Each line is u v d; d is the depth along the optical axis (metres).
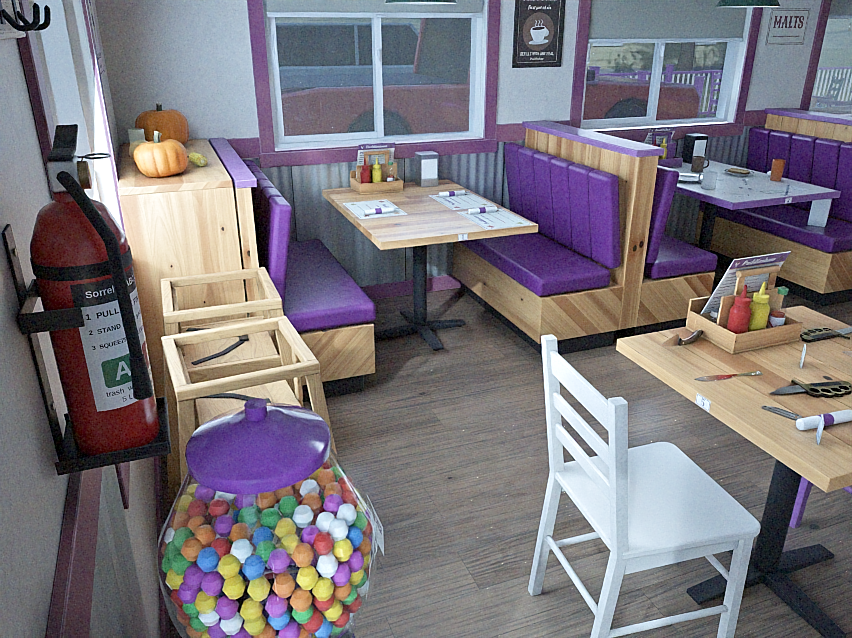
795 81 5.042
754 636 1.994
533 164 4.055
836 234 4.189
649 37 4.493
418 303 3.858
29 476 0.743
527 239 4.094
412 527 2.426
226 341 2.627
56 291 0.801
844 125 4.480
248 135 3.797
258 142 3.813
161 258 2.732
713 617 2.057
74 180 0.764
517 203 4.384
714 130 4.913
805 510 2.510
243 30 3.596
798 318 2.261
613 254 3.553
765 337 2.040
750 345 2.029
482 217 3.440
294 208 4.031
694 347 2.059
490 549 2.324
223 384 1.885
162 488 2.630
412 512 2.500
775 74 4.952
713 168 4.607
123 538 1.337
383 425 3.042
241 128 3.771
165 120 3.305
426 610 2.082
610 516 1.645
